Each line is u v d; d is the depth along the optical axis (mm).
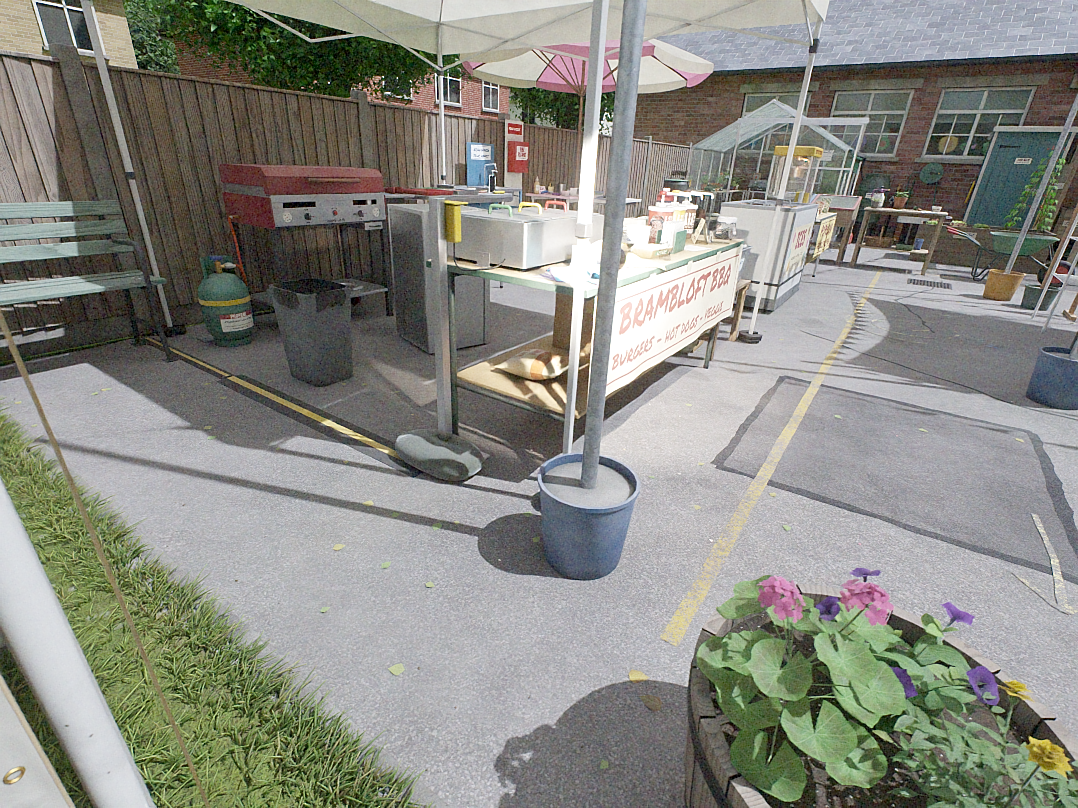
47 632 452
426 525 1772
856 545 1773
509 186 5754
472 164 5236
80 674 486
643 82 6874
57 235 2763
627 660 1322
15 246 2640
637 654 1340
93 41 2755
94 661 1255
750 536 1793
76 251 2830
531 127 6016
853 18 10446
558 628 1404
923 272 6841
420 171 4894
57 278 2816
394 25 4178
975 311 5067
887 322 4535
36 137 2763
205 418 2401
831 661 673
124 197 3138
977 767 678
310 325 2607
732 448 2354
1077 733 1197
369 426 2399
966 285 6320
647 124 12156
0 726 446
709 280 2617
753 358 3506
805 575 1630
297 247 4105
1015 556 1756
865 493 2067
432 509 1854
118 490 1877
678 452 2302
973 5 9522
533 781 1055
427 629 1383
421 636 1362
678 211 2714
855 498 2032
